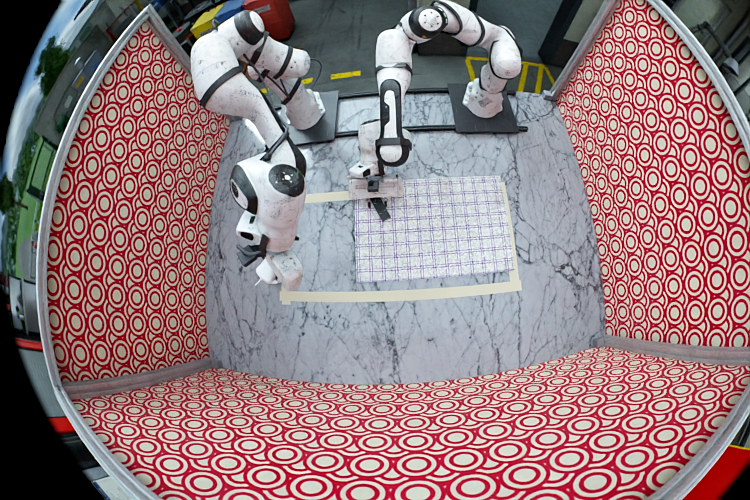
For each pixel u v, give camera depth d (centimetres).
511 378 72.8
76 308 20.7
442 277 89.8
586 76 83.6
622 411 32.8
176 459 17.2
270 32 221.7
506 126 104.1
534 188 99.5
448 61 226.5
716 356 25.6
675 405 23.3
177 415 32.4
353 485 26.7
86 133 25.5
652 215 61.2
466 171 100.8
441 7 58.5
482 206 96.7
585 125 92.9
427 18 54.3
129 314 42.6
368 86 216.1
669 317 50.3
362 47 232.2
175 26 302.9
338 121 106.8
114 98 34.0
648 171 61.3
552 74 228.3
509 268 90.7
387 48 61.4
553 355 82.1
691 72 32.4
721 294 30.5
